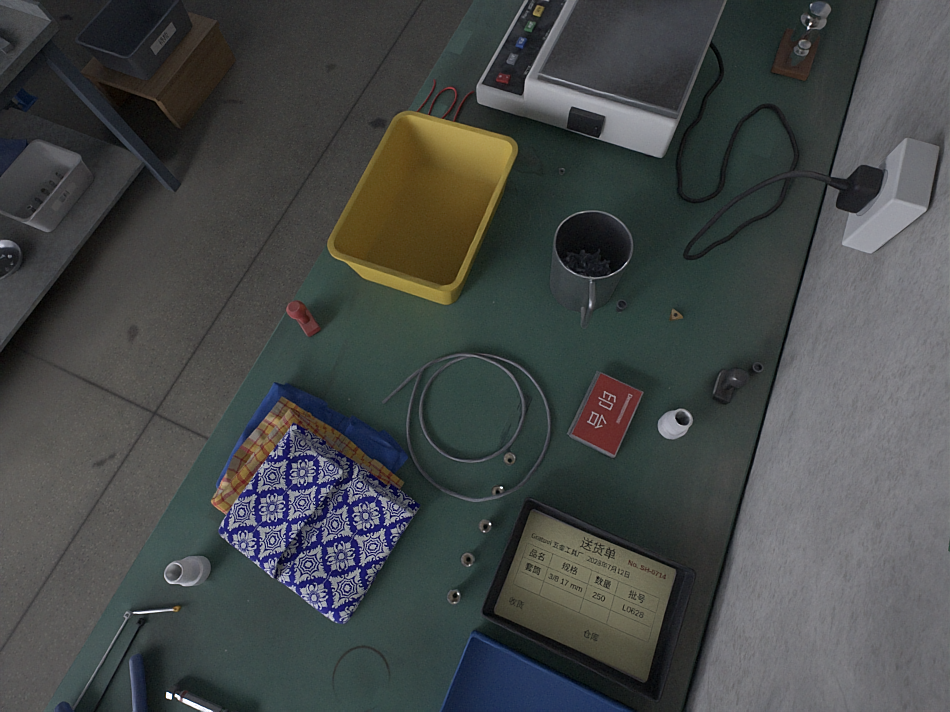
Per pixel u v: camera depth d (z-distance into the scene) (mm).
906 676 327
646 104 763
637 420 712
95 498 1515
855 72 896
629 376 733
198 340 1670
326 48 2076
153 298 1730
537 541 661
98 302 1735
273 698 621
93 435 1580
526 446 707
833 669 393
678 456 693
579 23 823
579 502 680
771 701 451
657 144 813
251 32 2127
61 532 1487
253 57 2079
